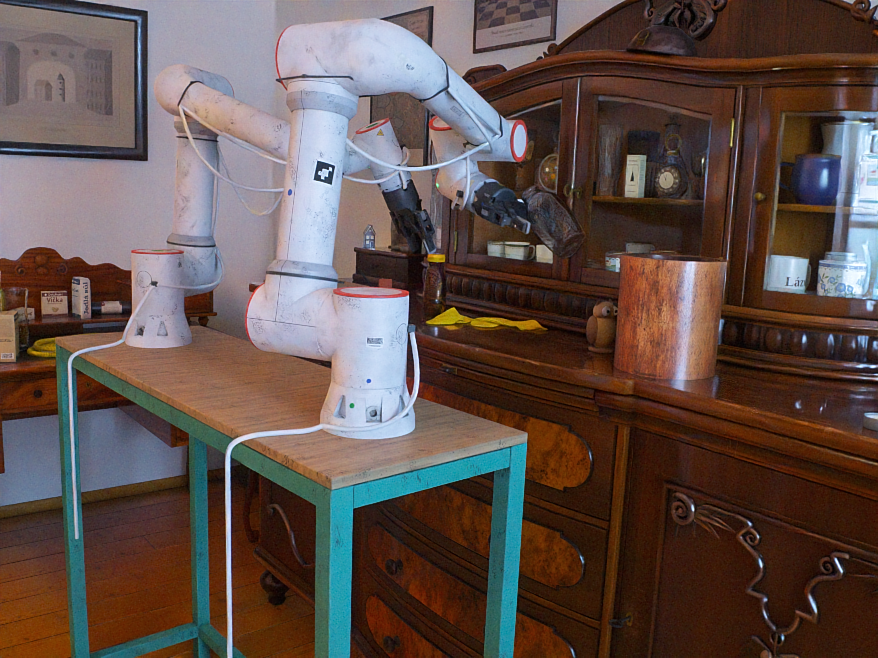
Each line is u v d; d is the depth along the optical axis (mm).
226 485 1178
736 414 1185
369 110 3062
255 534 3098
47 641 2347
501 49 2470
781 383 1338
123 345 1834
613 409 1372
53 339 2821
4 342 2548
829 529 1112
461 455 1189
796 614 1144
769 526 1181
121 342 1828
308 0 3365
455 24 2635
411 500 1804
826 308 1389
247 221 3678
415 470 1138
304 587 2362
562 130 1782
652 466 1350
